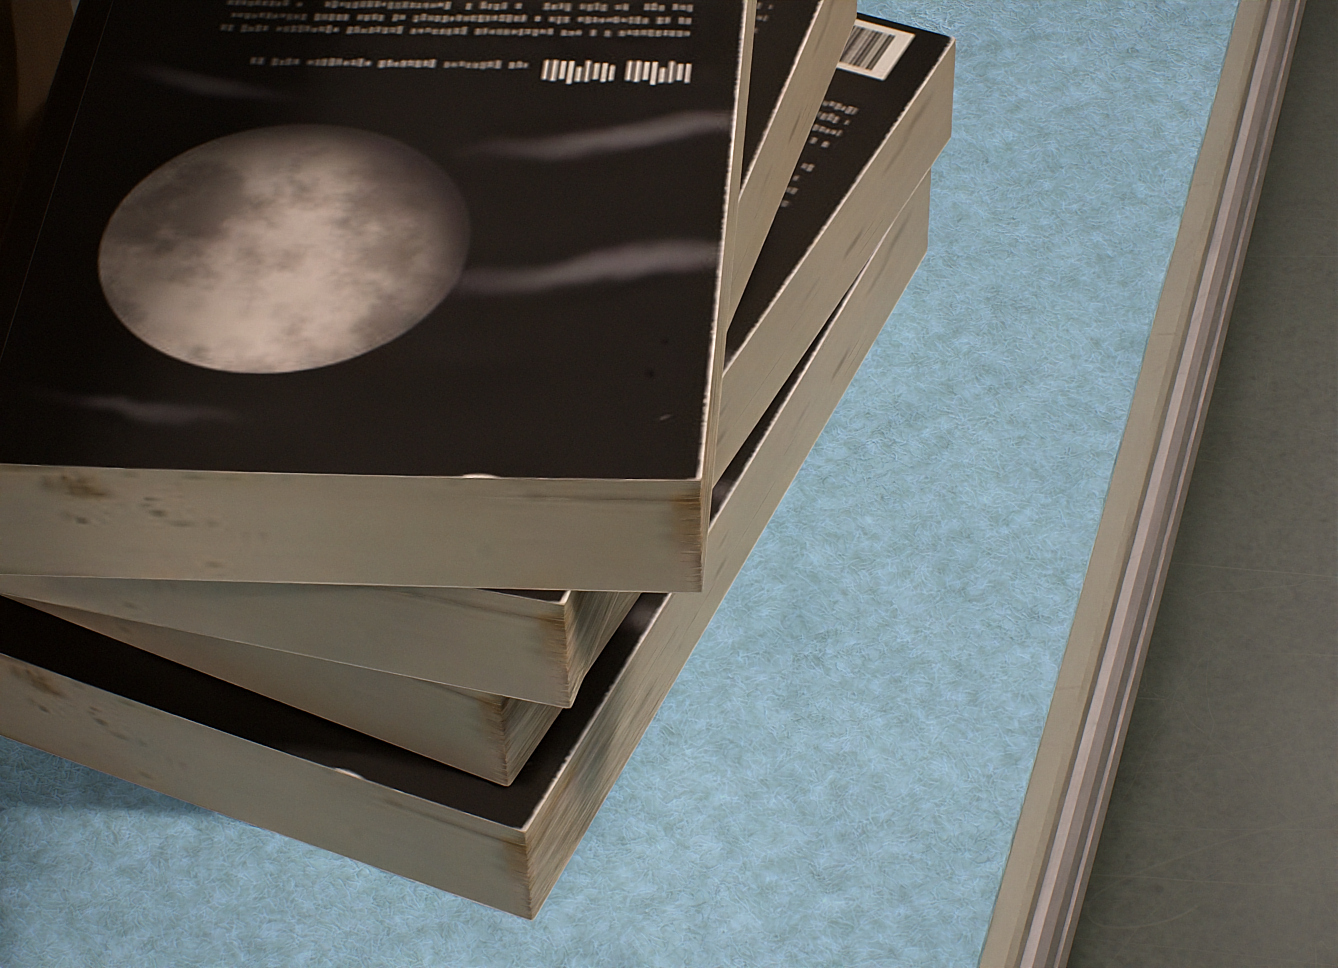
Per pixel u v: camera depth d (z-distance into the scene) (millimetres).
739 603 673
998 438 702
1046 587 672
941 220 751
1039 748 648
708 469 566
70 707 639
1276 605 858
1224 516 881
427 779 611
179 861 634
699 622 664
